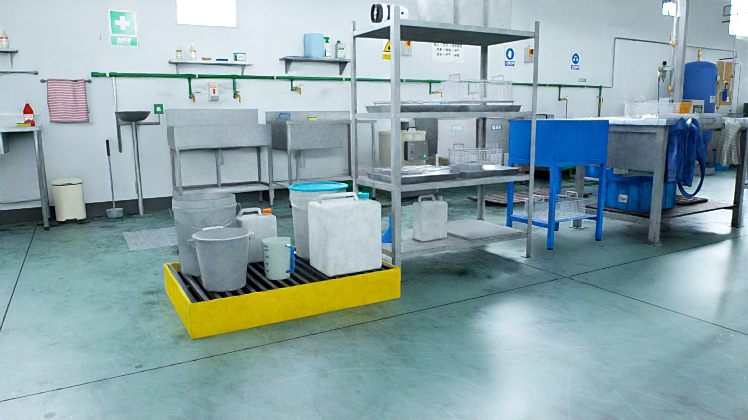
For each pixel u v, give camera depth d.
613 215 3.863
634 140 3.697
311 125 5.232
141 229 4.217
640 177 4.198
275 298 2.299
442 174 2.963
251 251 2.700
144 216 4.851
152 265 3.246
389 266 2.636
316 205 2.508
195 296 2.466
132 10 4.837
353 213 2.471
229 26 5.278
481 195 3.677
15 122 4.513
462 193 6.097
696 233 3.921
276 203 5.550
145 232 4.206
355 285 2.487
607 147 3.895
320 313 2.420
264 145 5.227
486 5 3.099
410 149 5.565
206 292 2.489
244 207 5.327
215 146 4.996
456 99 3.318
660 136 3.474
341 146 5.427
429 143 6.171
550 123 3.388
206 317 2.162
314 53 5.553
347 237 2.475
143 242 3.854
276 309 2.309
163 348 2.063
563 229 4.123
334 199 2.636
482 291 2.696
